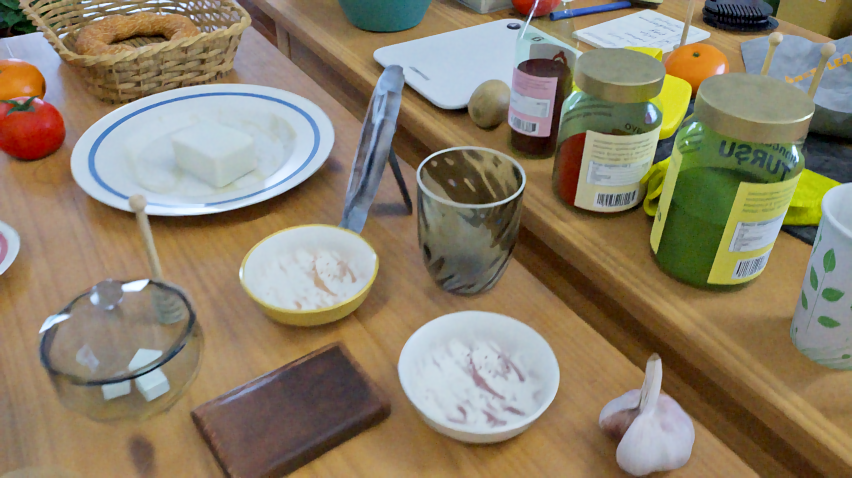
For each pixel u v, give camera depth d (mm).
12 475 443
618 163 590
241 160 689
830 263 458
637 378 513
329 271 586
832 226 445
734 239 518
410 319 556
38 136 708
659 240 563
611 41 925
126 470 448
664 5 1047
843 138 749
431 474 449
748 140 479
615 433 458
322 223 652
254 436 448
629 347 635
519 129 689
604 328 657
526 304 572
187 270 598
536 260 717
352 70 867
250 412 462
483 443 467
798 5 2630
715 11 969
